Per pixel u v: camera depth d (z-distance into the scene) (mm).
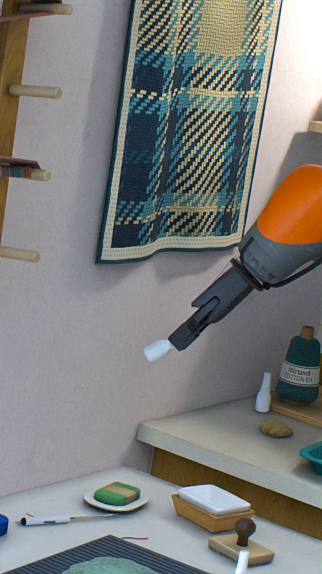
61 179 2961
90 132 2991
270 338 3617
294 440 3324
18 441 3042
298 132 3511
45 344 3035
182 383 3399
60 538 2869
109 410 3231
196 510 2999
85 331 3115
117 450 3283
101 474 3226
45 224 2957
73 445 3171
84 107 2962
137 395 3290
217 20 3161
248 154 3364
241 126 3300
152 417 3347
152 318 3267
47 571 2696
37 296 2986
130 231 3102
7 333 2948
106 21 2953
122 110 3008
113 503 3021
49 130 2906
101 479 3197
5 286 2915
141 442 3339
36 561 2737
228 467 3174
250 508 3213
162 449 3345
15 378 2994
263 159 3433
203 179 3234
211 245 3316
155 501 3113
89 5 2908
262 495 3193
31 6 2720
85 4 2899
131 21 2970
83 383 3148
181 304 3330
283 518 3164
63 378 3099
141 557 2811
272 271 2790
